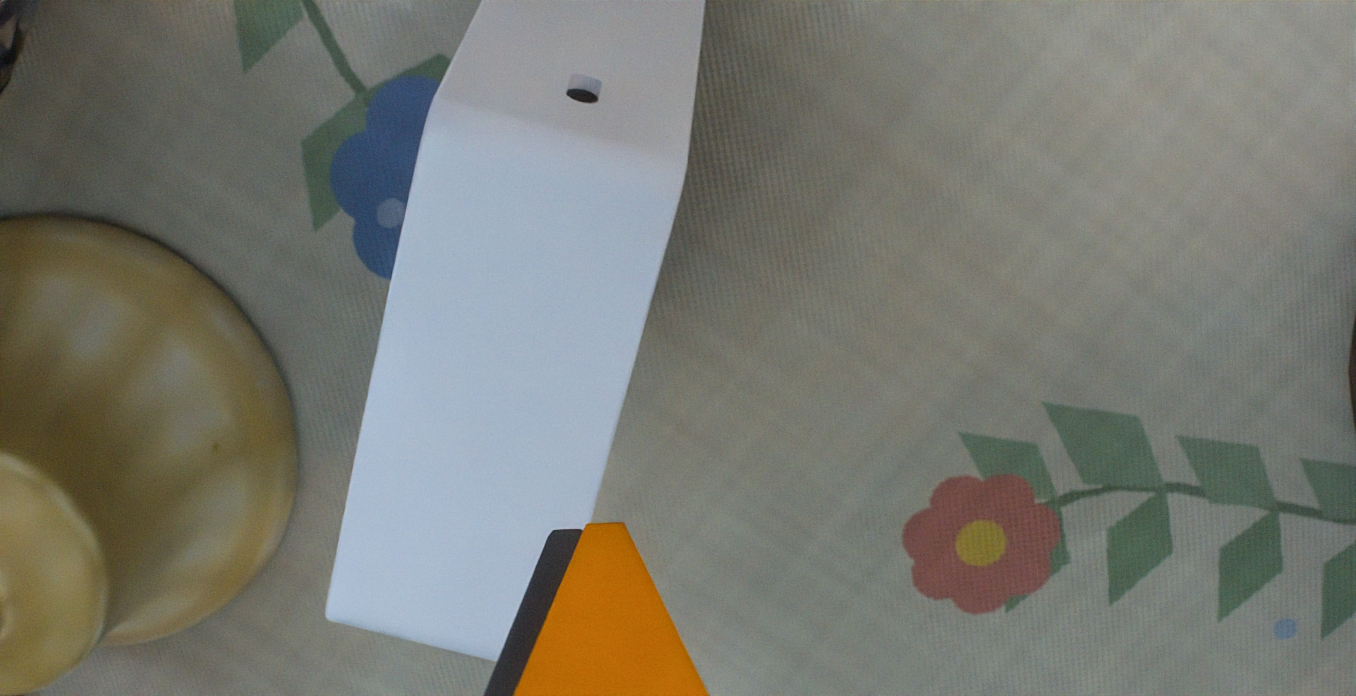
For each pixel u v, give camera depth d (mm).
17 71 309
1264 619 343
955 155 311
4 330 303
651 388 329
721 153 312
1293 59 303
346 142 313
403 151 313
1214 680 348
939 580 342
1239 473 332
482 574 226
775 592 343
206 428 314
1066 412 328
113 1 303
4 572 275
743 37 304
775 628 345
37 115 312
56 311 306
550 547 97
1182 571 340
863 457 333
